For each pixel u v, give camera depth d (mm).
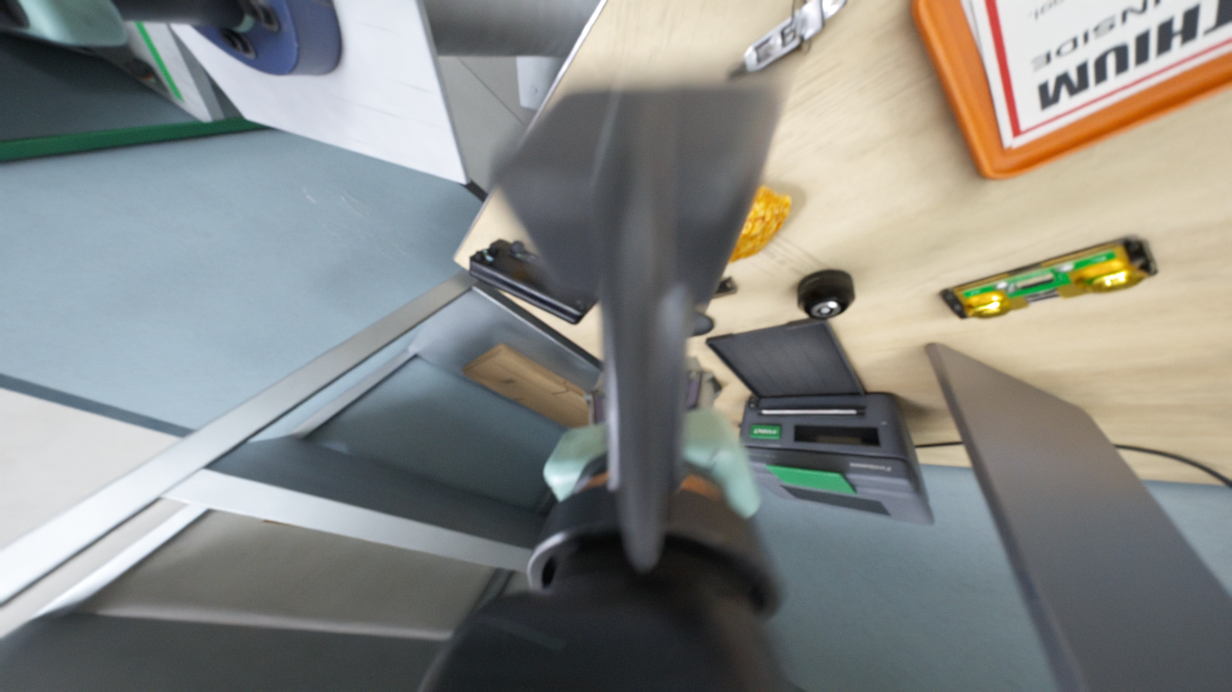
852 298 214
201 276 642
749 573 52
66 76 600
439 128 320
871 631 371
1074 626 131
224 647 486
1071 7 110
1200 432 255
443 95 292
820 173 182
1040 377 258
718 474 70
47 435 488
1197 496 308
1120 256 164
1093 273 172
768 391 412
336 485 343
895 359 292
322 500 275
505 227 305
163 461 226
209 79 740
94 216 576
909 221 189
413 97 300
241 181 725
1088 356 228
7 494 455
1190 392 227
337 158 874
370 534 289
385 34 260
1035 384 266
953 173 163
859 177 177
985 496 171
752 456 365
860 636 373
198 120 706
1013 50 122
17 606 439
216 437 245
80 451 502
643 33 154
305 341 719
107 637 434
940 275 211
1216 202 142
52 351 510
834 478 291
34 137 546
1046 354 238
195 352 608
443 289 397
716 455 68
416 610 714
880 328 266
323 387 300
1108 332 209
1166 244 161
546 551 50
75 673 375
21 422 477
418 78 283
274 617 581
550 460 82
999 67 126
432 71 274
